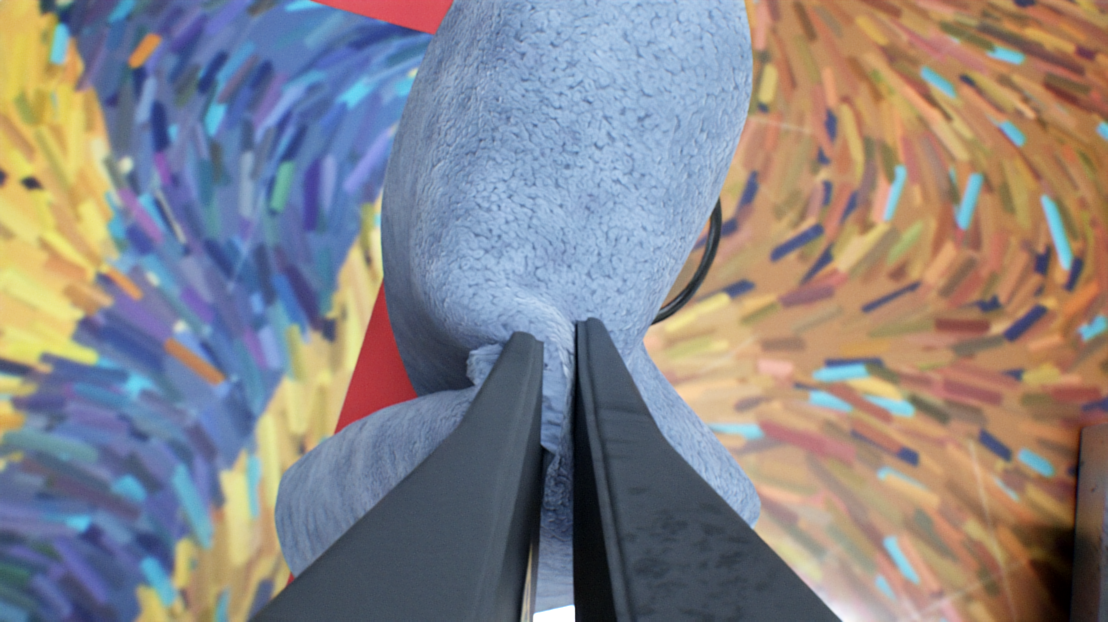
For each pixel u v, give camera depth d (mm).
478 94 105
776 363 289
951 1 338
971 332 300
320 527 198
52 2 298
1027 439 291
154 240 278
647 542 62
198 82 295
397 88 302
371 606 56
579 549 88
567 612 260
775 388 286
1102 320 306
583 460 83
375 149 295
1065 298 307
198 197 284
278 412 268
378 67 304
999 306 303
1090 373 300
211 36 300
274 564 255
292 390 270
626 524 64
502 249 101
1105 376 300
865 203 309
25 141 283
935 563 276
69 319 269
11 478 254
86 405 262
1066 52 337
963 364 296
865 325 296
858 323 296
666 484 69
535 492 88
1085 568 273
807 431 284
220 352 271
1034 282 307
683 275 294
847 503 278
